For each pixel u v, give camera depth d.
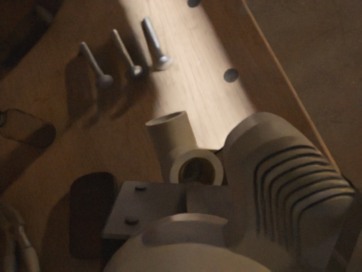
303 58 1.412
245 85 0.510
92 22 0.620
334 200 0.136
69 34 0.631
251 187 0.136
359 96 1.318
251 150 0.132
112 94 0.578
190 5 0.565
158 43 0.555
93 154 0.567
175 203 0.213
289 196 0.136
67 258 0.545
